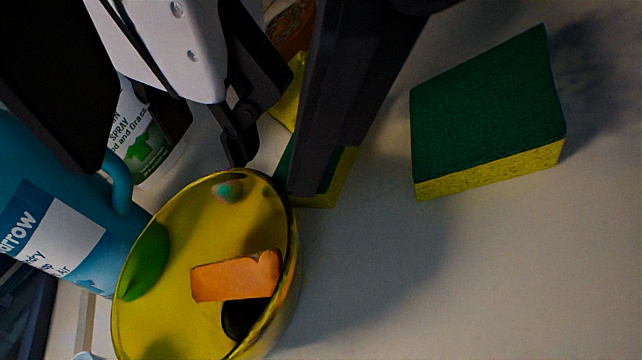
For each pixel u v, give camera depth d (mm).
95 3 144
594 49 173
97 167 81
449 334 159
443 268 173
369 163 232
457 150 170
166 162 432
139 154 413
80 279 312
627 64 162
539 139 149
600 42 173
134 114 379
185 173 411
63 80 65
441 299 168
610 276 135
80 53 69
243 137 200
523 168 163
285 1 417
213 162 376
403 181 209
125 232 306
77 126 71
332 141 53
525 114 157
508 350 144
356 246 212
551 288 144
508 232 161
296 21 334
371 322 186
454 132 175
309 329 210
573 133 163
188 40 132
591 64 171
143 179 443
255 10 144
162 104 225
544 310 142
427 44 242
